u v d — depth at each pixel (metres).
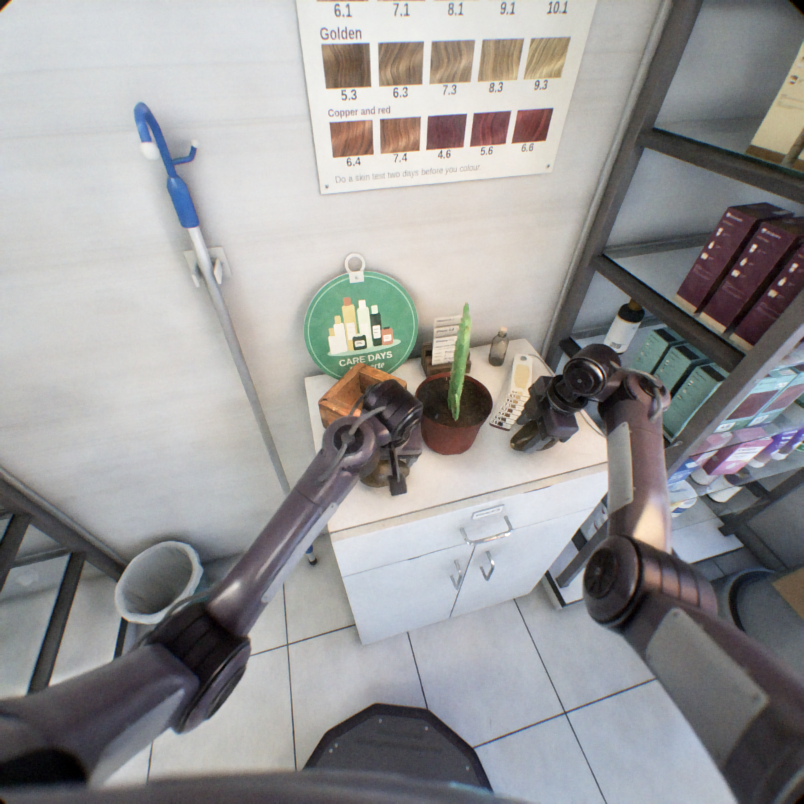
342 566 0.739
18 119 0.516
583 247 0.896
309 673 1.239
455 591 1.065
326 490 0.452
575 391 0.596
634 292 0.777
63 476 0.980
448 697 1.196
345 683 1.221
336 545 0.669
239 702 1.188
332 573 1.457
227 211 0.659
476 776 0.890
